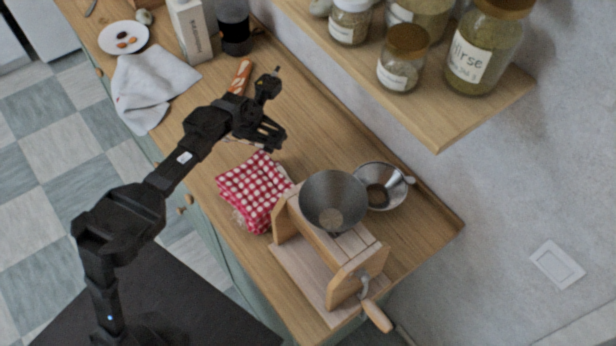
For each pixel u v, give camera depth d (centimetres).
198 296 105.5
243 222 107.5
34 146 224.4
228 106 84.3
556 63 66.5
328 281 99.2
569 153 72.8
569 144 72.0
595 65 61.9
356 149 119.0
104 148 225.0
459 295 127.9
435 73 70.5
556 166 76.3
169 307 104.0
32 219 204.6
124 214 70.3
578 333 91.9
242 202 102.1
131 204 72.4
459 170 98.3
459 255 116.7
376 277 99.9
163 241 201.0
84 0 145.4
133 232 68.2
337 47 72.8
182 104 125.0
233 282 176.4
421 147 105.5
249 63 130.1
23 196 210.3
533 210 86.3
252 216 100.5
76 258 195.9
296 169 115.4
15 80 245.6
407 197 112.1
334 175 83.9
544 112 72.7
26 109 235.9
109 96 197.7
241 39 129.6
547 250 88.9
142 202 71.9
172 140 118.8
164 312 103.4
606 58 60.2
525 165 81.9
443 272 128.5
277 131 97.2
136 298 104.9
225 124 86.7
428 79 69.8
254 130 97.7
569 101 68.0
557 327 99.0
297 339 94.6
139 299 104.8
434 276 134.4
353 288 93.7
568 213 79.6
